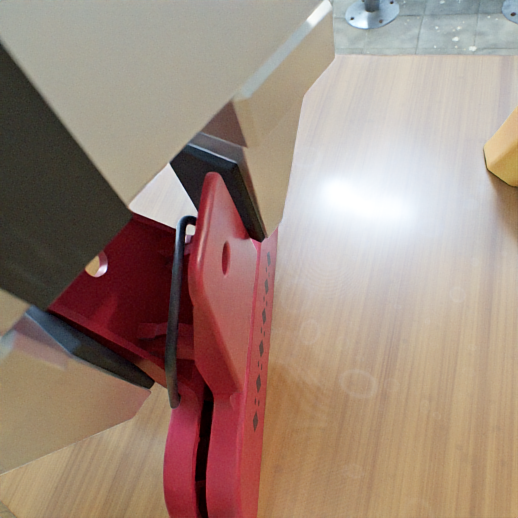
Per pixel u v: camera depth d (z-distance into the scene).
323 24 0.062
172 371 0.073
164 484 0.089
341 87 0.166
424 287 0.119
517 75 0.148
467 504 0.093
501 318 0.110
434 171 0.137
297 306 0.125
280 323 0.124
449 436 0.100
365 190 0.140
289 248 0.136
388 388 0.108
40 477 0.118
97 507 0.111
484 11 1.471
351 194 0.140
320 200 0.142
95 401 0.062
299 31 0.059
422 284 0.120
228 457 0.087
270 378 0.117
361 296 0.122
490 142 0.131
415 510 0.095
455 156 0.138
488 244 0.121
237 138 0.061
